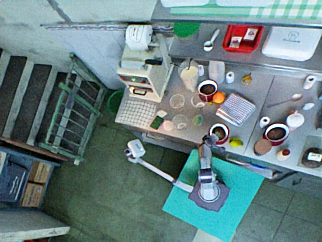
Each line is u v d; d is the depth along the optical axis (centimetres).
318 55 94.2
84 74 273.0
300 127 133.3
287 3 74.8
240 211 156.6
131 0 127.4
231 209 159.5
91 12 151.2
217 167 165.1
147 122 183.0
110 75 249.0
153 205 261.6
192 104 166.4
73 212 314.1
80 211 308.8
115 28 159.8
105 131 295.2
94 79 263.4
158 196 259.2
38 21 185.5
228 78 148.6
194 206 172.3
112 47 188.4
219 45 115.0
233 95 147.8
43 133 300.8
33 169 305.2
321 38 93.7
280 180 177.0
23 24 198.4
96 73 257.2
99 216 294.8
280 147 138.4
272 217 204.2
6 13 188.1
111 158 289.7
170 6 95.8
